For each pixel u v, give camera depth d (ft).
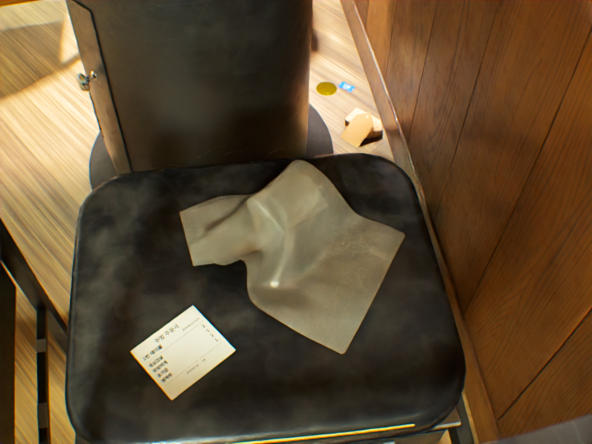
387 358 2.039
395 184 2.483
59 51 5.346
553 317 2.433
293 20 3.217
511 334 2.862
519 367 2.795
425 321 2.121
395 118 4.427
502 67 2.658
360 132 4.667
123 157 3.831
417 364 2.024
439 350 2.056
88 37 3.119
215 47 3.014
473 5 2.865
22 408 3.422
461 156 3.291
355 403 1.947
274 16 3.062
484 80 2.870
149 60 3.052
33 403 3.443
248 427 1.900
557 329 2.405
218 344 2.061
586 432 0.685
